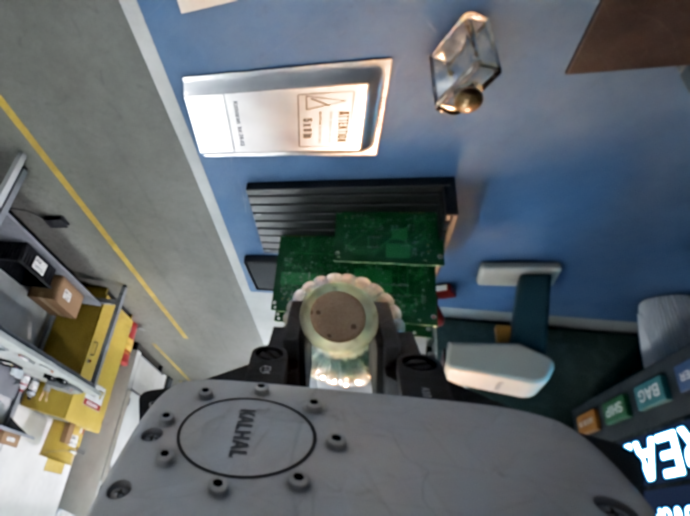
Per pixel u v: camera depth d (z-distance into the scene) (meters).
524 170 0.424
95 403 3.498
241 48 0.412
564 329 0.646
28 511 3.500
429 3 0.324
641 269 0.485
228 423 0.097
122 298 3.409
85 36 1.514
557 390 0.600
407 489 0.070
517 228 0.496
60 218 2.771
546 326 0.499
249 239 0.702
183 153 1.900
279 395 0.107
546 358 0.469
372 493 0.070
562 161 0.401
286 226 0.618
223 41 0.411
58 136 2.063
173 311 3.660
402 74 0.382
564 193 0.432
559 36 0.312
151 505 0.078
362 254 0.514
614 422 0.464
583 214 0.446
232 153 0.539
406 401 0.097
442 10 0.325
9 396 3.245
